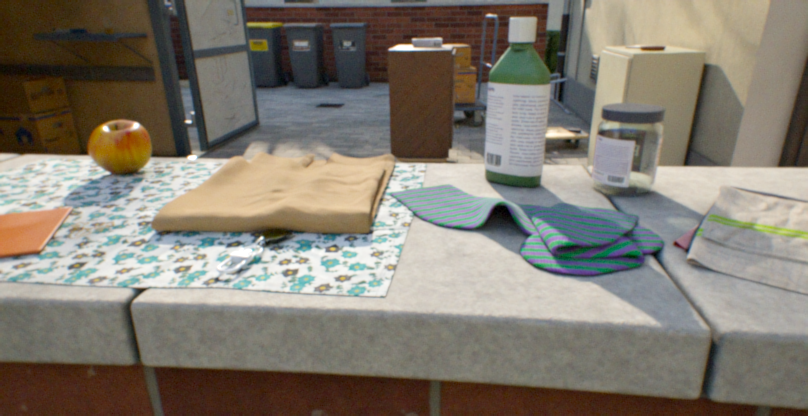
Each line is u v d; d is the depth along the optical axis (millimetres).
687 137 2794
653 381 377
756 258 446
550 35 8333
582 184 662
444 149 3469
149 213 575
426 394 439
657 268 444
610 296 401
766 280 420
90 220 560
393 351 391
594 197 615
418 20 8134
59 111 3874
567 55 6287
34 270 453
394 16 8150
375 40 8305
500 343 379
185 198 569
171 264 459
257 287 417
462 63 4982
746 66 2328
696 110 2787
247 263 454
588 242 454
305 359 402
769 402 372
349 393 447
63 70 3936
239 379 453
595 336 369
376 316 383
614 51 3008
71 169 745
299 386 450
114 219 561
